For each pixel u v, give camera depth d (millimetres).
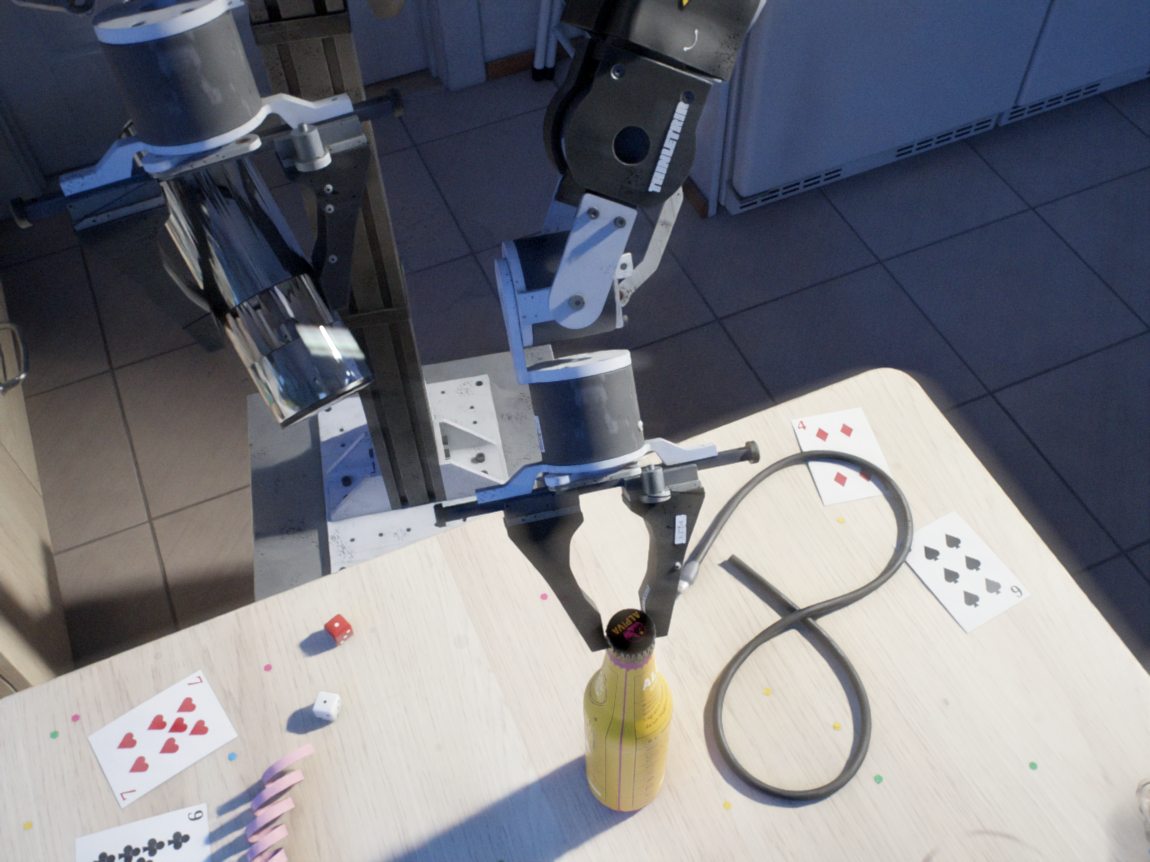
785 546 894
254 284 552
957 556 884
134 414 1921
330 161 522
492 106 2379
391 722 816
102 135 2252
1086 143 2272
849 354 1964
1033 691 819
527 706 821
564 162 589
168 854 763
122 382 1962
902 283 2059
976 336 1982
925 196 2191
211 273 555
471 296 2063
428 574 886
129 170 506
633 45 547
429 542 903
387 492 1198
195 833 772
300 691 831
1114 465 1817
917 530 900
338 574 888
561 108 572
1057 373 1930
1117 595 1682
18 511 1477
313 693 830
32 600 1394
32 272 2123
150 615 1698
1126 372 1928
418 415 1104
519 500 604
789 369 1947
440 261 2117
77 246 2164
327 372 559
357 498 1195
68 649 1474
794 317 2016
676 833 766
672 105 541
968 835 761
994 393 1907
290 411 561
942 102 2076
